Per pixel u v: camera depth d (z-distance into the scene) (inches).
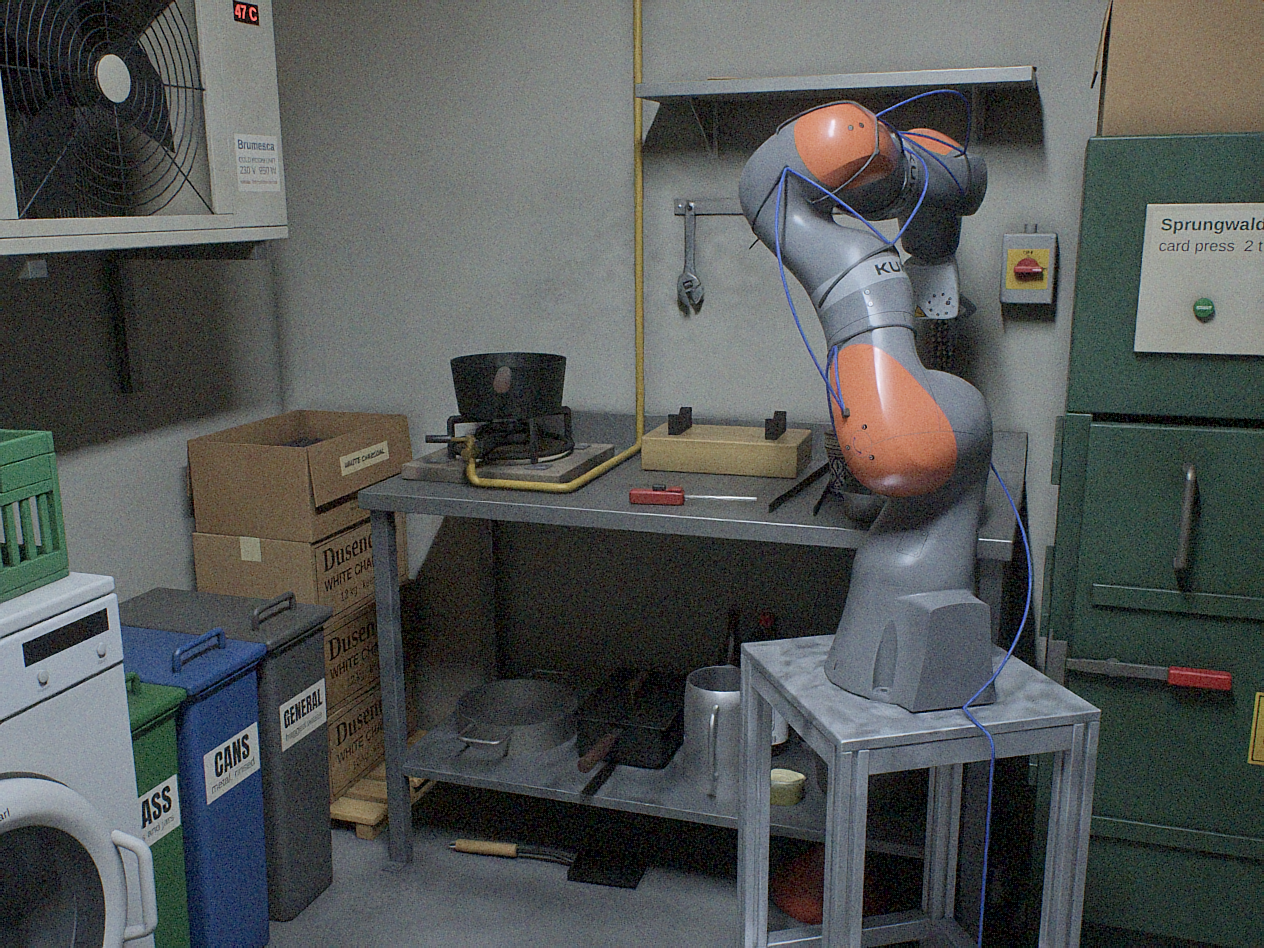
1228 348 73.49
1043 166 92.63
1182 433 74.72
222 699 83.78
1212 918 80.91
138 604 96.14
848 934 66.62
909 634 67.21
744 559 108.10
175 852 80.60
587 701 102.69
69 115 78.08
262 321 116.63
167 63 87.90
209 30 85.03
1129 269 74.76
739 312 103.14
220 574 105.67
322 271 115.78
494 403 96.38
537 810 111.38
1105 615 78.76
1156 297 74.18
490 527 113.42
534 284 108.83
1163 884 81.50
